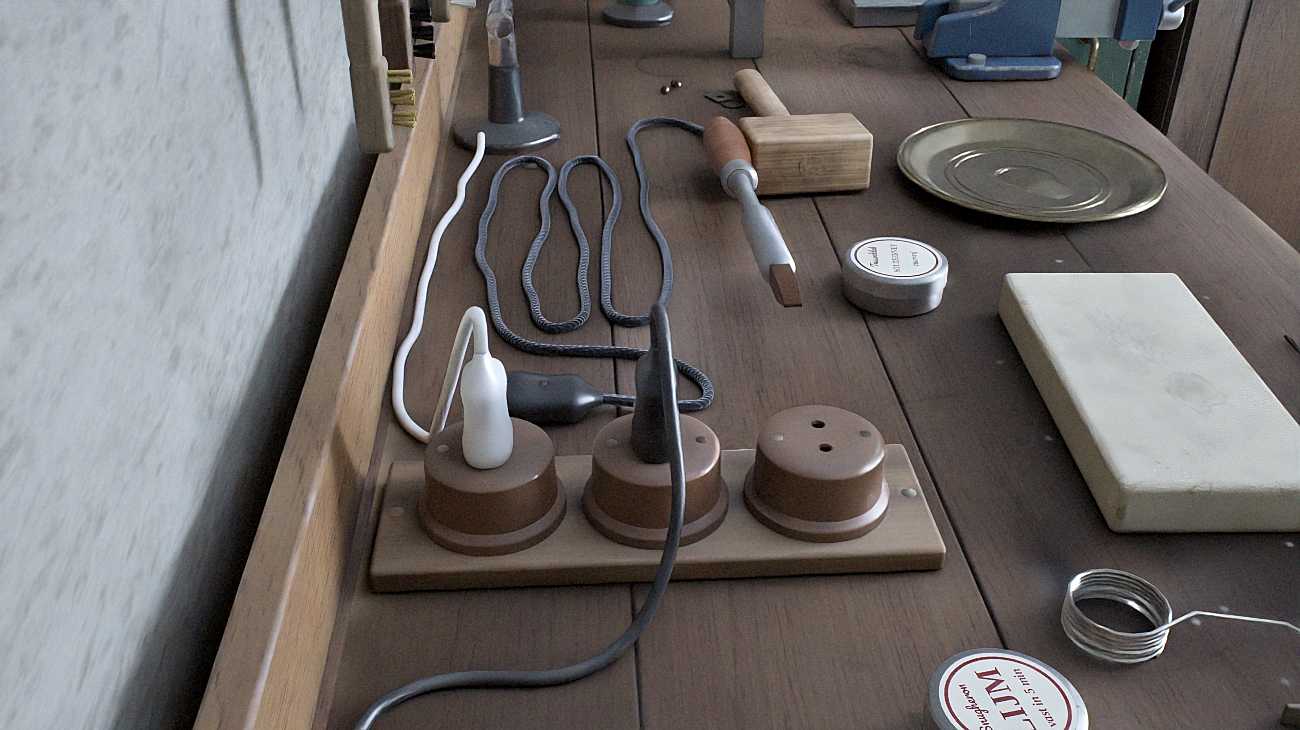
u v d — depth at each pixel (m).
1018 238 0.870
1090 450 0.617
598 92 1.123
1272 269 0.832
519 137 0.999
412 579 0.549
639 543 0.558
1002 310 0.764
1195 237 0.874
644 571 0.556
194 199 0.518
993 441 0.658
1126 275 0.759
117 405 0.426
